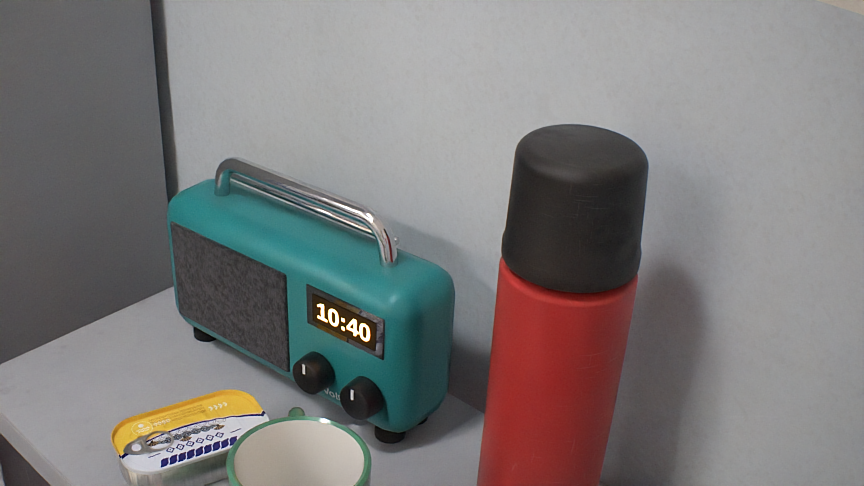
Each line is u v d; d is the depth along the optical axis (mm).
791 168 501
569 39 582
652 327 614
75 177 893
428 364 669
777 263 528
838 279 500
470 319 740
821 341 521
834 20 449
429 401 689
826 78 465
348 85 745
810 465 553
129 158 926
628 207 486
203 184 775
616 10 549
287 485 613
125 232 956
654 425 640
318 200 681
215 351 808
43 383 773
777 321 541
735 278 554
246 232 716
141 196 953
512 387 551
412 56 685
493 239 692
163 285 1015
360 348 668
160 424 690
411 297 640
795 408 549
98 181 912
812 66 469
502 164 661
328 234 702
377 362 663
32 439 715
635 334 626
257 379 775
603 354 526
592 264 496
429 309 647
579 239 490
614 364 537
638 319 620
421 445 704
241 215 730
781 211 515
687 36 521
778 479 575
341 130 770
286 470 607
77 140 879
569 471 566
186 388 766
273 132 836
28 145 846
